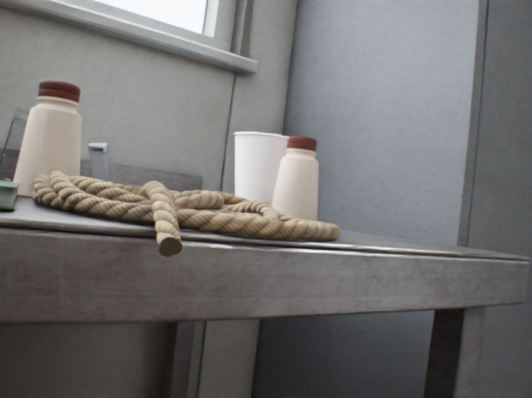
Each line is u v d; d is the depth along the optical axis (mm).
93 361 875
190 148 968
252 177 674
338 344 889
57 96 450
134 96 897
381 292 334
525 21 818
